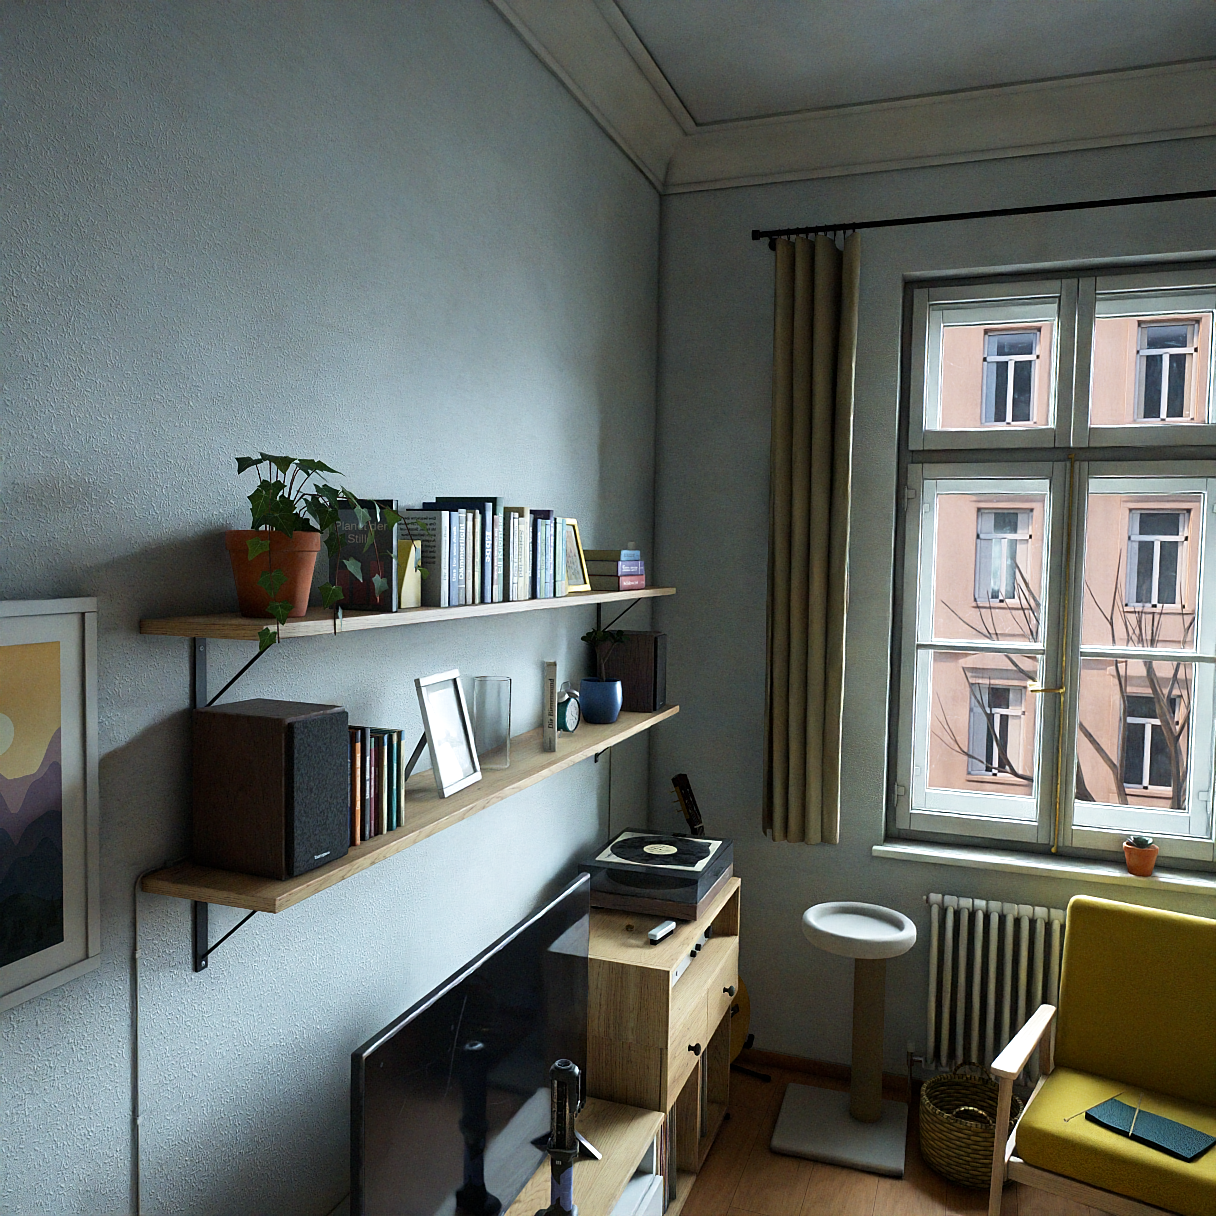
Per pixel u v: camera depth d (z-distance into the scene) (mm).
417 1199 1722
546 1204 2156
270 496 1400
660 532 3756
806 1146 3145
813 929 3194
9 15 1251
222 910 1665
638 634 3110
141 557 1478
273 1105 1806
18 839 1285
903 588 3544
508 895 2692
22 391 1287
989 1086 3218
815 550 3349
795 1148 3137
